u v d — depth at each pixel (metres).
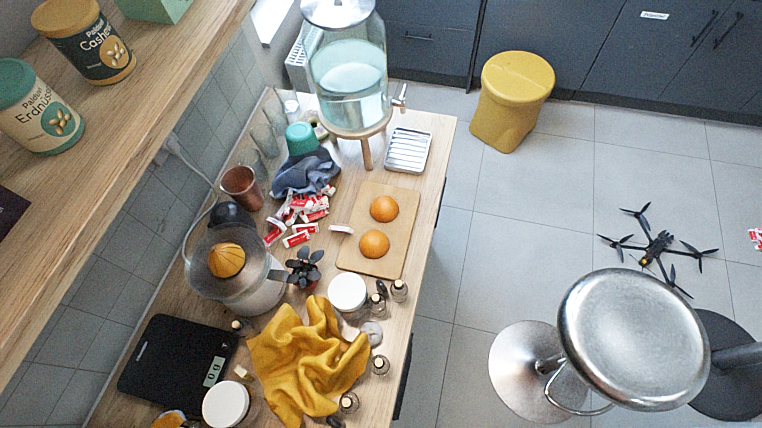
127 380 0.807
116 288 0.798
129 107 0.493
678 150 2.114
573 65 2.028
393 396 0.785
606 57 1.946
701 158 2.084
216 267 0.727
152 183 0.836
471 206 2.014
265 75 1.213
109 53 0.487
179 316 0.884
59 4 0.462
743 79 1.869
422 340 1.711
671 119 2.215
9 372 0.369
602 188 2.026
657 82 1.995
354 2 0.706
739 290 1.745
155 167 0.836
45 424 0.702
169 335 0.847
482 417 1.559
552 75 1.879
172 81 0.512
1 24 0.529
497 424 1.545
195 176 0.969
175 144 0.822
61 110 0.444
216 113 1.000
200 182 0.993
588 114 2.262
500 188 2.056
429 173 1.034
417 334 1.724
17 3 0.542
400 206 0.973
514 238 1.918
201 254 0.778
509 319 1.735
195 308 0.891
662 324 0.928
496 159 2.145
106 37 0.477
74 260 0.412
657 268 1.811
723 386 1.544
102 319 0.779
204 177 0.948
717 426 1.367
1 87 0.398
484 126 2.098
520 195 2.031
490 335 1.707
